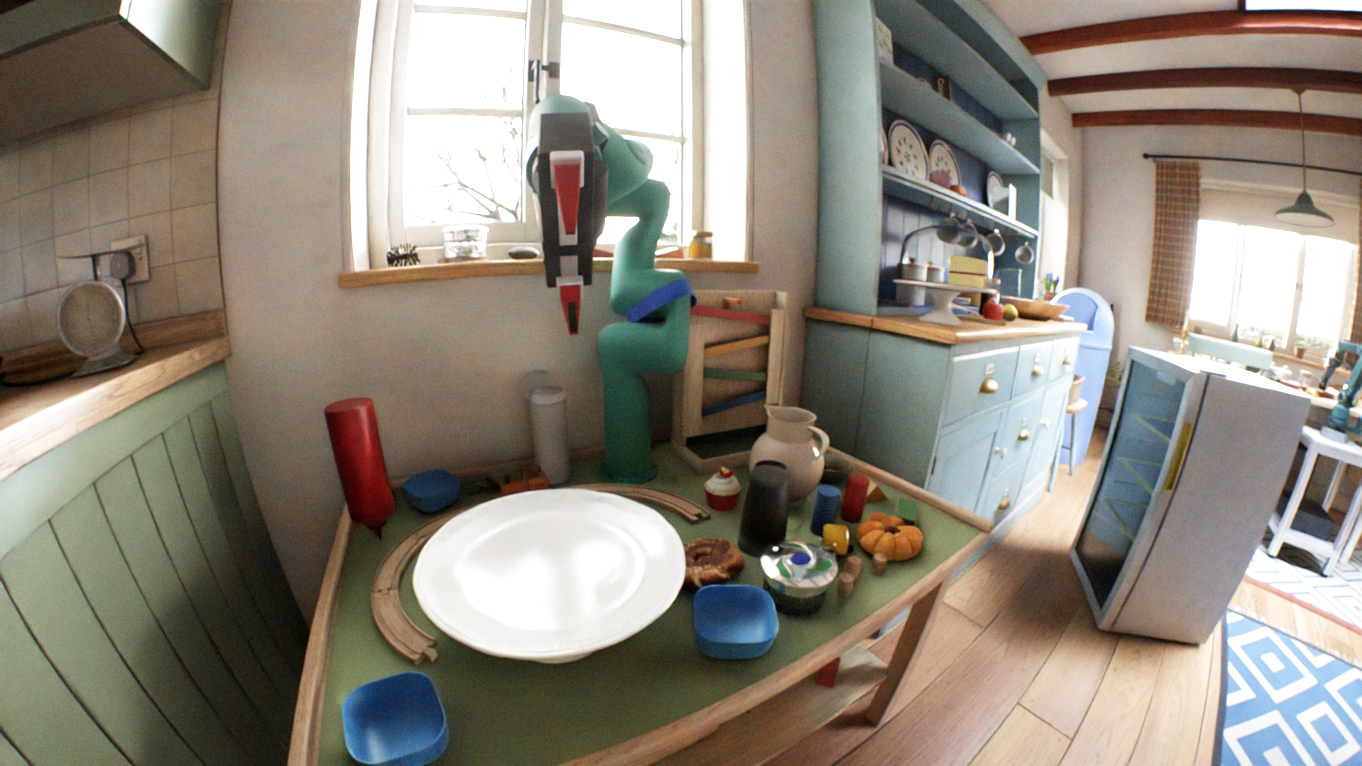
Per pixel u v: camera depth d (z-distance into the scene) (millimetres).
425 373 826
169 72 373
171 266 529
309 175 628
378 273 718
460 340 843
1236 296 1561
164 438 419
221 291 590
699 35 1071
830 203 1116
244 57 497
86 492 250
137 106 408
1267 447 524
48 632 153
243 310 628
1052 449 1601
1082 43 1240
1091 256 2499
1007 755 636
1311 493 998
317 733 305
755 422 1109
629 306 837
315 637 409
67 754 117
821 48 1005
